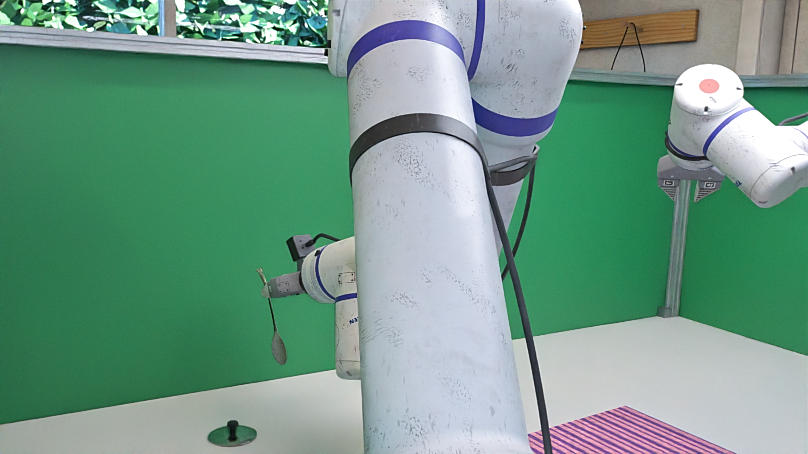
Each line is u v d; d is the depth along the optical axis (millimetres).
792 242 1872
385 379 515
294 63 1494
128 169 1363
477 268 557
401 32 683
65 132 1300
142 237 1395
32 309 1317
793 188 1119
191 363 1481
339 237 1606
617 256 2054
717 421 1435
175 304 1446
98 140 1329
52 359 1347
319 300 1273
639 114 2013
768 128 1108
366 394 531
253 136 1474
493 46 740
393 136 618
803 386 1639
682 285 2165
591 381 1627
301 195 1546
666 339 1951
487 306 543
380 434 501
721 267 2051
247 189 1484
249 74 1450
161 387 1457
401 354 516
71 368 1366
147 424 1339
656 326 2069
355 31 714
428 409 489
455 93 659
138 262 1398
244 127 1462
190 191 1427
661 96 2046
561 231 1933
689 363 1767
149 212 1394
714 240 2065
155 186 1392
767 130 1104
